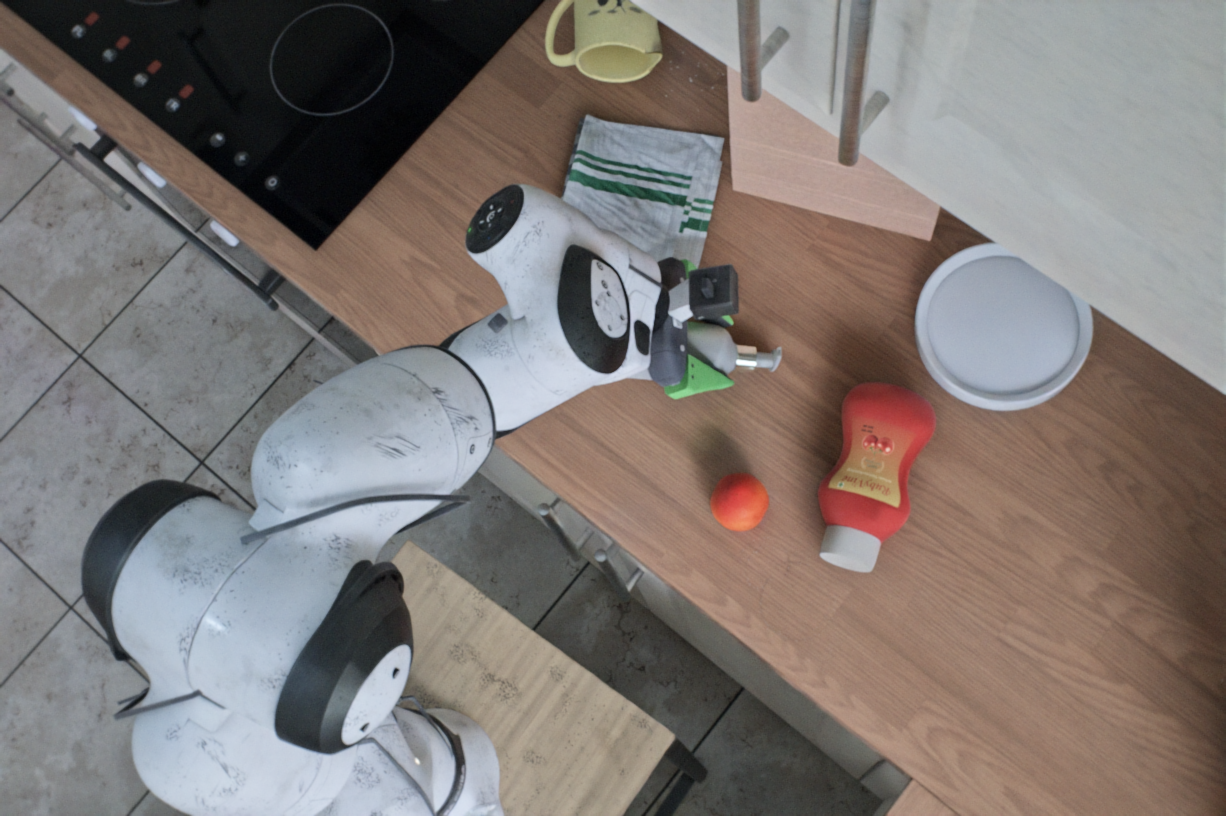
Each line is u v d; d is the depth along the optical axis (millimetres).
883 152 950
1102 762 1249
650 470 1377
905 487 1308
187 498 853
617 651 2236
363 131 1524
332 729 800
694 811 2147
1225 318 813
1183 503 1312
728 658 1900
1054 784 1248
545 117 1512
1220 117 678
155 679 865
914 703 1282
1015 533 1320
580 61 1486
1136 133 736
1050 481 1332
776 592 1327
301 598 808
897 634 1303
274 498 836
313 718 794
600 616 2256
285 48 1568
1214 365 867
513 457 1398
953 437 1355
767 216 1448
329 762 964
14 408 2482
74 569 2376
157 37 1591
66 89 1589
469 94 1531
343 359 2240
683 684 2209
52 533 2401
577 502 1375
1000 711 1272
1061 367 1350
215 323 2492
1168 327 868
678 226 1446
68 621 2349
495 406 1148
